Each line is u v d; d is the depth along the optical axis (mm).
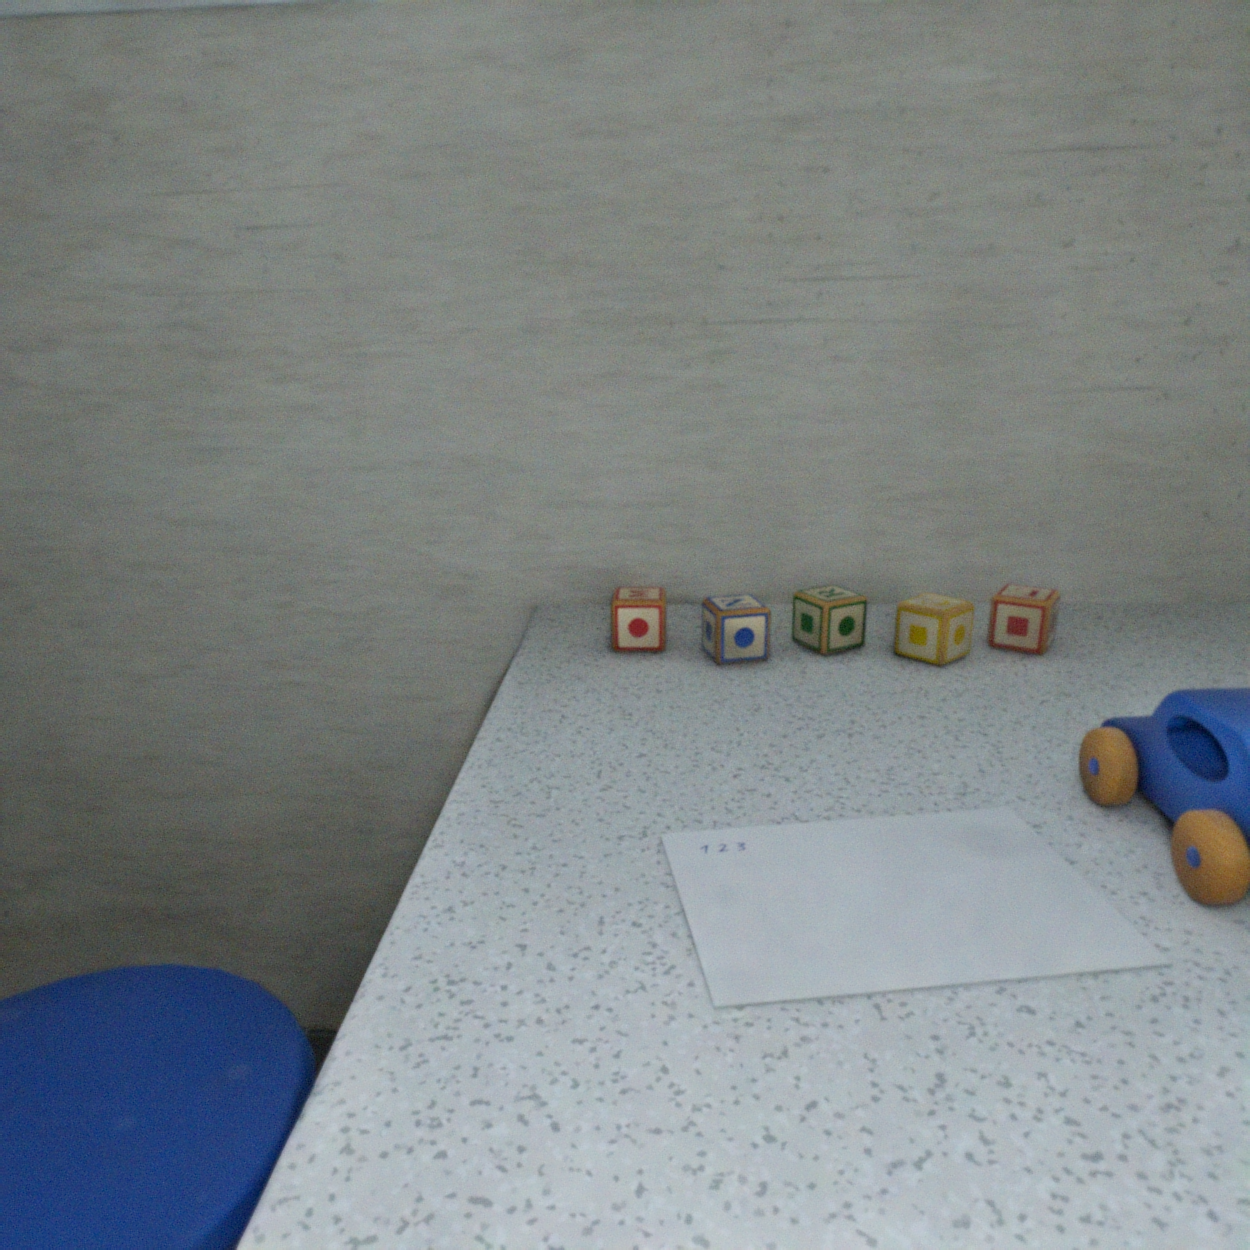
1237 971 310
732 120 636
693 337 680
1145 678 551
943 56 616
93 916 869
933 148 633
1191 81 612
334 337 696
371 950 861
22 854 853
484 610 754
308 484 731
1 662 795
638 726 503
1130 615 662
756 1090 267
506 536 734
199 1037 575
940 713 510
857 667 578
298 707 790
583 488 718
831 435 695
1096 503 698
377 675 777
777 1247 222
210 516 744
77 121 662
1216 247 641
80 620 778
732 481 710
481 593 749
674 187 650
